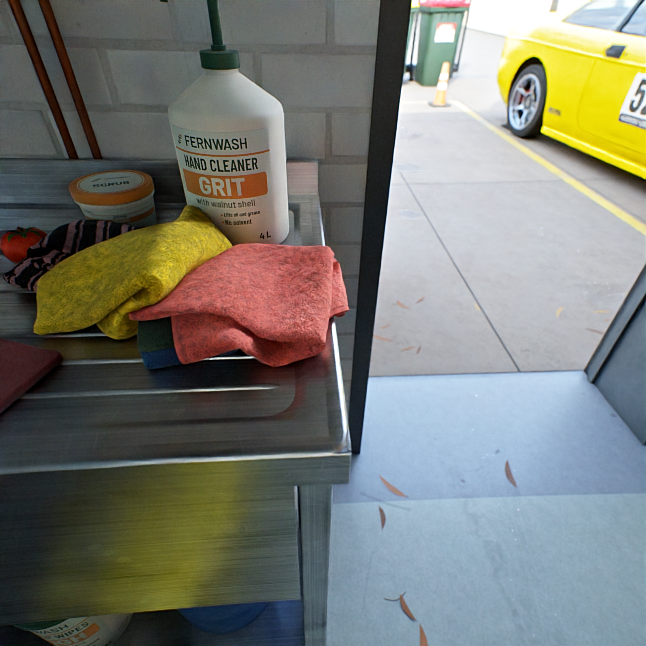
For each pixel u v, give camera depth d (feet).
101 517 1.292
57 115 2.294
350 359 3.688
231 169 1.750
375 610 3.429
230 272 1.517
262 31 2.185
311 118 2.443
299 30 2.190
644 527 4.005
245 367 1.413
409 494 4.202
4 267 1.900
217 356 1.443
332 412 1.232
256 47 2.230
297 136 2.499
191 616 2.446
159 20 2.136
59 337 1.528
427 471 4.405
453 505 4.121
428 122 16.193
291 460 1.135
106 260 1.556
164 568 1.536
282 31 2.189
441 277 7.422
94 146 2.398
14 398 1.278
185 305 1.347
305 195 2.563
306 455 1.128
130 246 1.572
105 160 2.398
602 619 3.427
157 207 2.432
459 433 4.789
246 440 1.157
